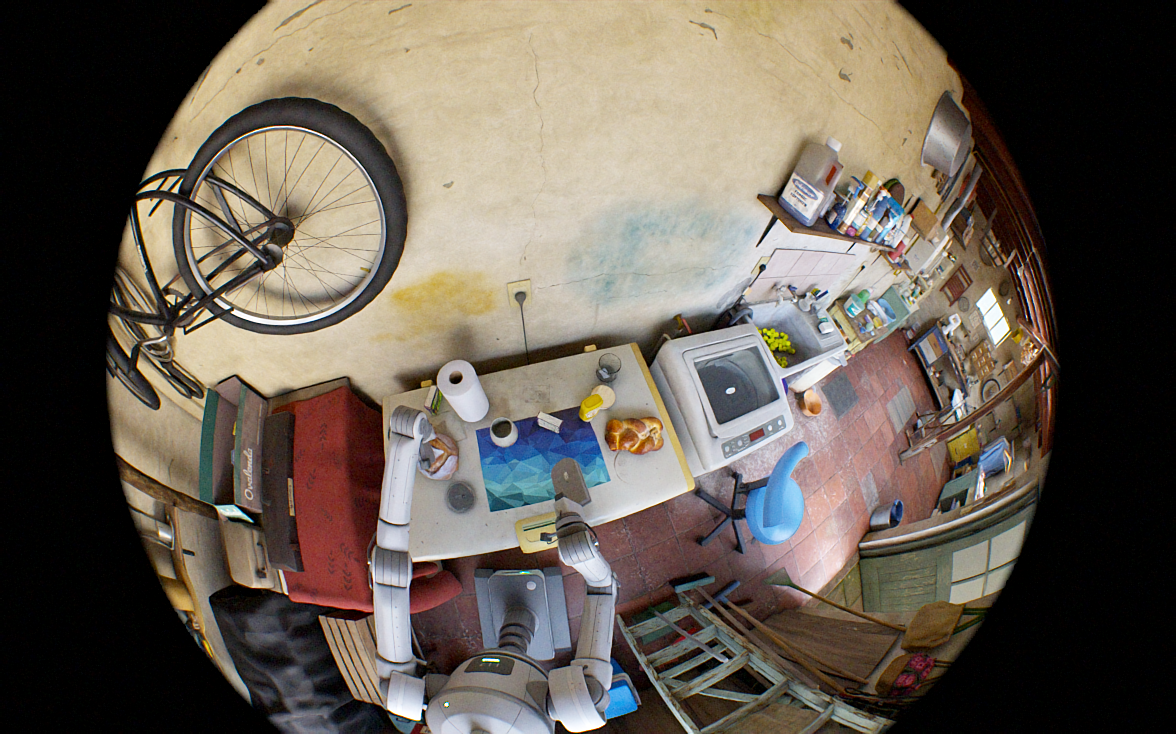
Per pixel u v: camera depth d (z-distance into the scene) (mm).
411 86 328
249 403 704
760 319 1633
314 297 634
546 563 1507
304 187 378
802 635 898
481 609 1206
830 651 602
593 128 543
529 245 806
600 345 1441
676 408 1202
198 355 442
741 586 1462
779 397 1142
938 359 2572
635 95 481
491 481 914
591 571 624
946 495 1487
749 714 371
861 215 752
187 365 412
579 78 424
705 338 1215
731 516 1611
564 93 450
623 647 1242
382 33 193
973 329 1659
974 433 1514
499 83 393
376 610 402
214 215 165
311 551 609
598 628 596
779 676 492
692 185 753
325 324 610
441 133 447
